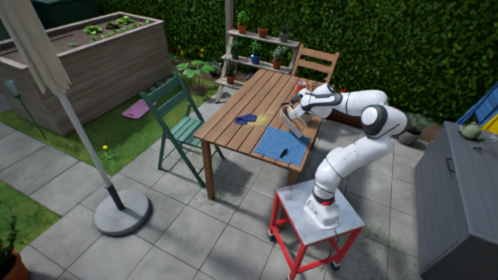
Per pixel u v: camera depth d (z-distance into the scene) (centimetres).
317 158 259.1
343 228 132.9
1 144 252.7
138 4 412.5
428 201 195.3
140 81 335.1
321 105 119.5
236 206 209.4
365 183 236.0
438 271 160.5
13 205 200.2
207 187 202.8
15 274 146.9
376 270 174.6
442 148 204.6
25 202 202.8
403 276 172.4
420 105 318.3
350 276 170.7
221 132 165.6
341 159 109.5
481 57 264.1
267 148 155.4
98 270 165.9
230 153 258.6
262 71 240.9
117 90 306.7
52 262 168.3
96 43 263.2
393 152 272.8
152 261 171.9
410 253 185.2
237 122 174.6
